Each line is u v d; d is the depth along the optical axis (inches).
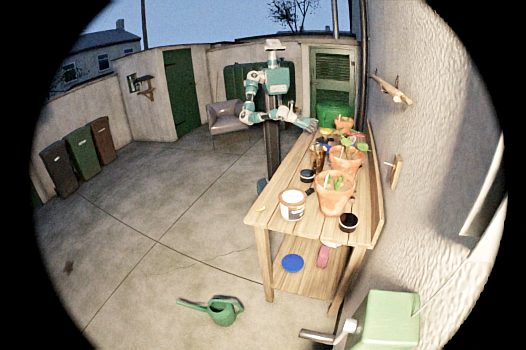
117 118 164.44
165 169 125.78
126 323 43.78
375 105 49.08
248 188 101.95
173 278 60.38
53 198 105.95
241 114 57.45
